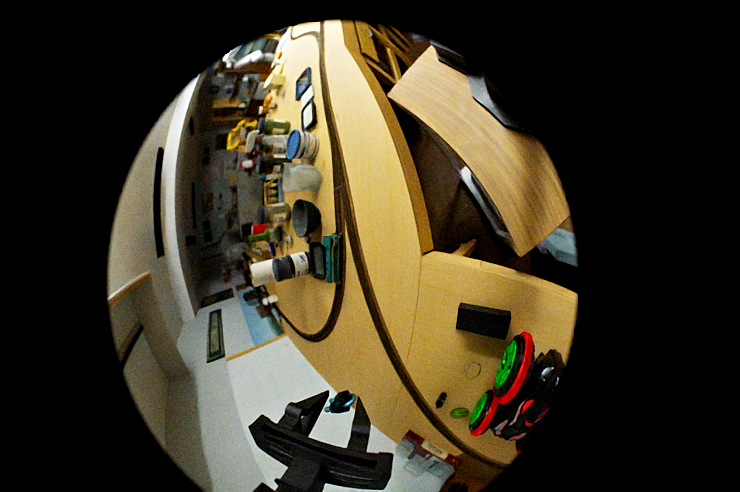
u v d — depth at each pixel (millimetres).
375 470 80
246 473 339
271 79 475
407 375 405
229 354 1100
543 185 86
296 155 447
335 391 843
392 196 330
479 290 230
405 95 226
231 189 3962
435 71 136
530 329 144
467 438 250
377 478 78
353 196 417
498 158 148
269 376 928
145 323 512
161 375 564
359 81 261
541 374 81
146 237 683
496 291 202
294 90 481
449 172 922
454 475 243
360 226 427
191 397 620
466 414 247
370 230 405
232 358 1029
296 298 918
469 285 245
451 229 1059
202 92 1074
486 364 226
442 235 1132
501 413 142
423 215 338
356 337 559
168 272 1227
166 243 1145
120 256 289
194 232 3044
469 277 243
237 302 2025
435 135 409
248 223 4329
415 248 322
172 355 687
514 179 137
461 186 889
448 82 135
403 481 334
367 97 272
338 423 654
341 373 721
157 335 593
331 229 525
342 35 175
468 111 146
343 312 583
